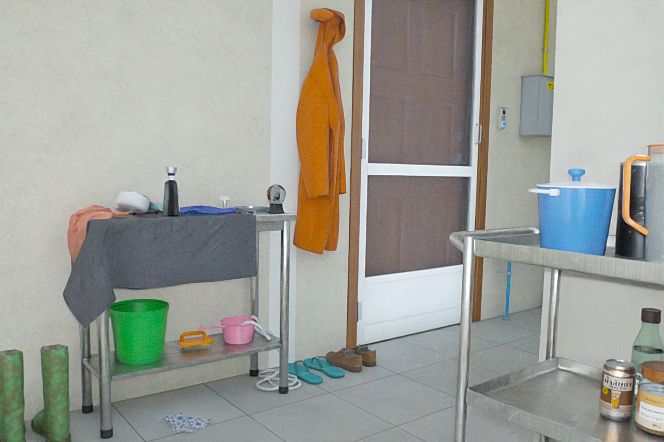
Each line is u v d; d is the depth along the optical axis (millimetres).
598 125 1390
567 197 1148
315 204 2681
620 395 1128
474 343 3158
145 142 2247
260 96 2543
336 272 2898
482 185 3533
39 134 2009
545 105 3652
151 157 2267
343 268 2924
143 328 2040
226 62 2428
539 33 3788
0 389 1752
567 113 1454
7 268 1983
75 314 1824
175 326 2393
